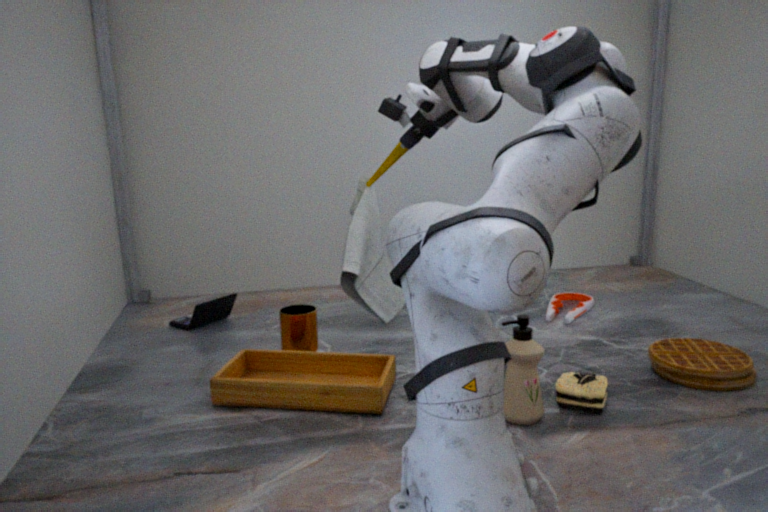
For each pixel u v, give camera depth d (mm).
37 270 1129
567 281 1922
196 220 1830
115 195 1748
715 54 1749
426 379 784
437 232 743
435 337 782
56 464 980
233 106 1784
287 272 1909
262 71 1778
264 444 1018
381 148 1883
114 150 1730
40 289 1137
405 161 1904
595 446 989
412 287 801
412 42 1835
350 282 1510
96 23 1654
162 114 1755
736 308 1634
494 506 734
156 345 1473
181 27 1719
